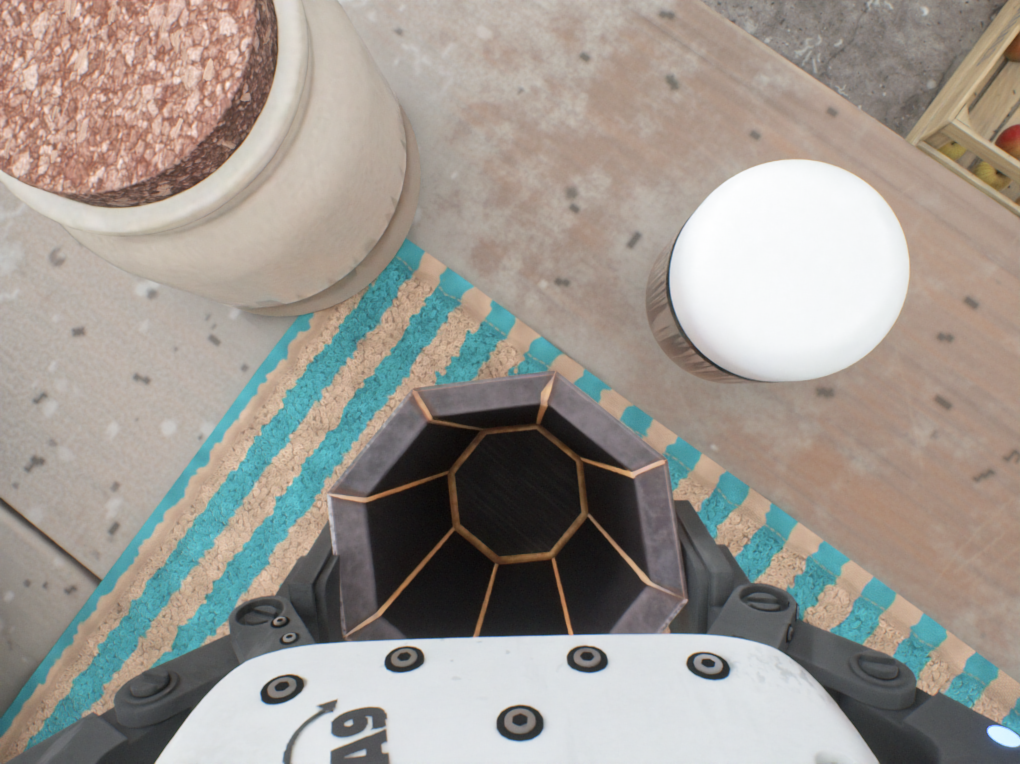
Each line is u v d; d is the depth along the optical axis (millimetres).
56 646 251
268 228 174
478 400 155
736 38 247
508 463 232
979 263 239
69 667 250
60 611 256
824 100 245
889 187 242
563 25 251
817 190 166
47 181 148
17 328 261
